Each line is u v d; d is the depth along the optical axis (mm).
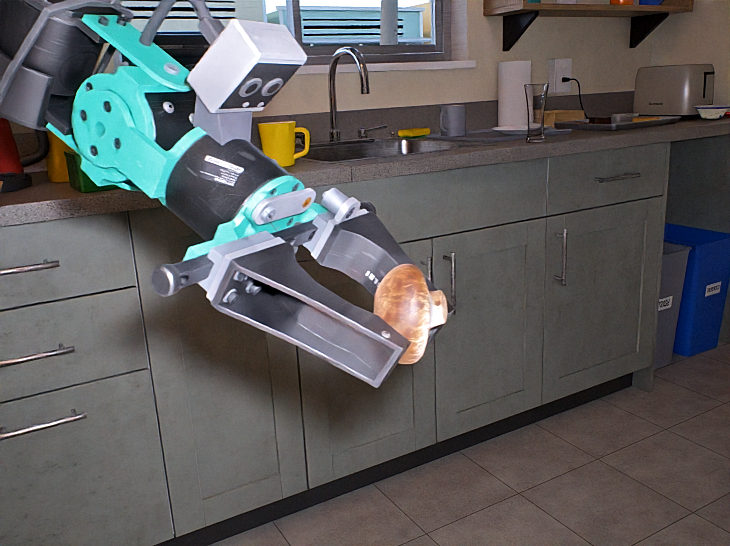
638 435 2065
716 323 2638
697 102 2382
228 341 1506
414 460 1946
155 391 1437
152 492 1482
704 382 2392
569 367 2107
